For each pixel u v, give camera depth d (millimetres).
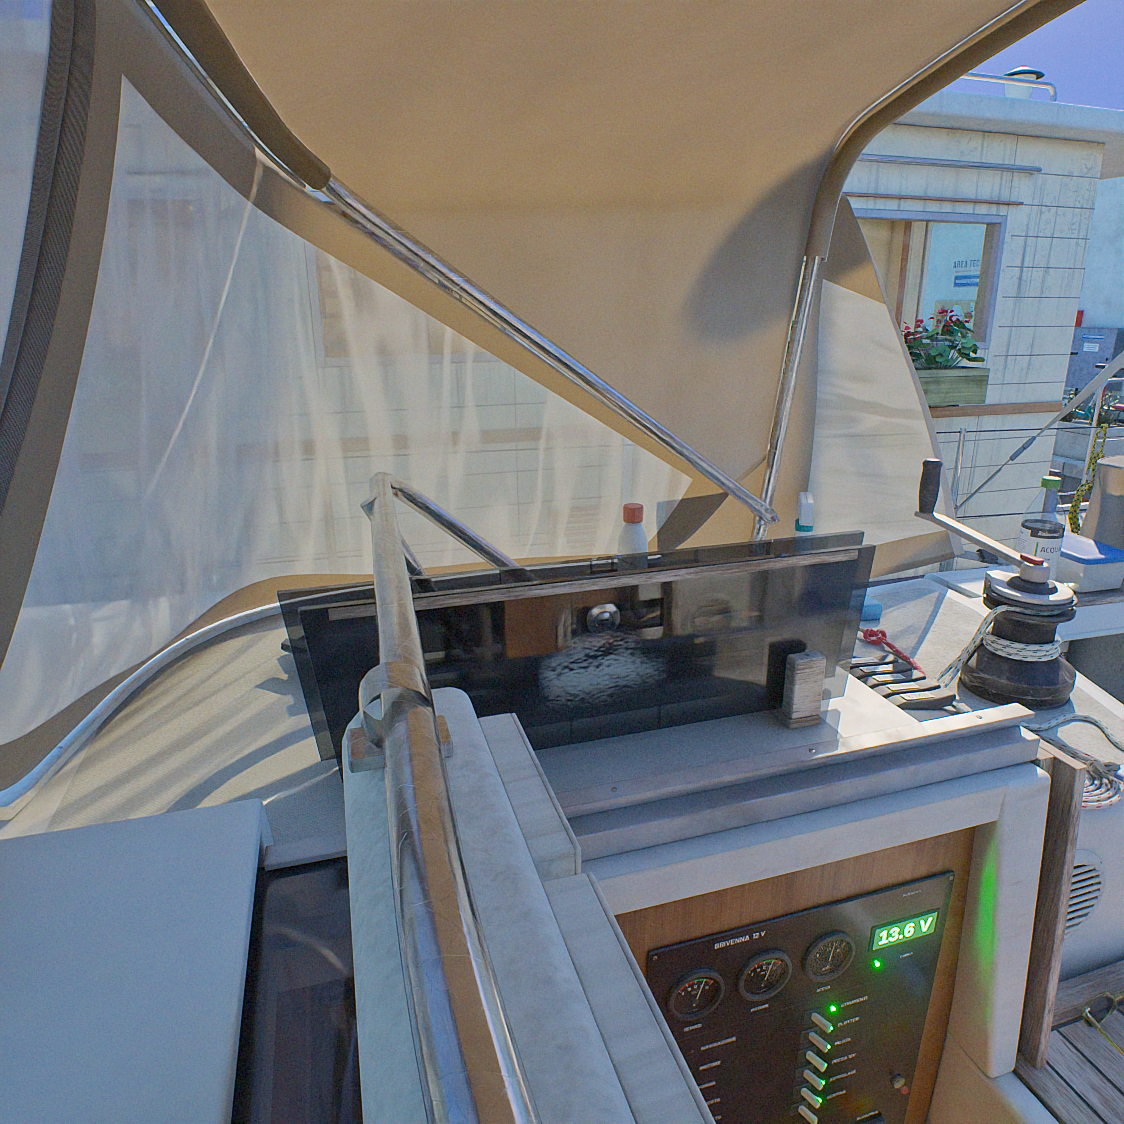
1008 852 768
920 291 4464
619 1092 208
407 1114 203
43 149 415
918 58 977
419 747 305
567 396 1139
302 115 765
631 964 263
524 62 729
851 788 721
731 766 703
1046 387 3589
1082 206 3350
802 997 785
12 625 576
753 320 1273
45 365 491
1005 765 777
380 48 649
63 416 534
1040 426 3648
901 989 830
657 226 1123
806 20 769
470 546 1054
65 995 436
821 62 899
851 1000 810
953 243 13726
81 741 836
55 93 413
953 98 2831
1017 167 3122
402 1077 214
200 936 480
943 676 1245
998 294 3357
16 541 538
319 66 663
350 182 894
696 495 1322
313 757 811
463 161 922
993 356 3447
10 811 703
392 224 918
